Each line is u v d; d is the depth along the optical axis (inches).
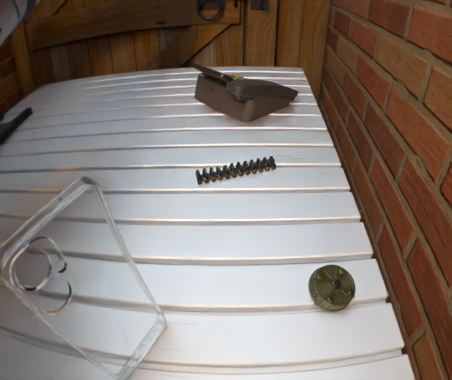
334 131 37.12
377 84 22.65
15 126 19.00
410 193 17.72
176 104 23.57
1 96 28.68
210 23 34.75
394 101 19.72
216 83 22.59
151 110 22.41
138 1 30.79
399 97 18.90
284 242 13.05
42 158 16.01
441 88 13.90
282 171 17.19
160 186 15.13
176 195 14.72
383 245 21.76
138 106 23.01
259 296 10.77
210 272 11.36
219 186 15.63
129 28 32.86
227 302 10.39
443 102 13.83
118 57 35.82
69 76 35.57
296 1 36.38
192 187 15.34
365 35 24.68
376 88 22.91
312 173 17.30
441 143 14.24
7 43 27.30
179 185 15.36
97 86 27.09
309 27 39.00
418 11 15.21
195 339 9.01
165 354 8.33
